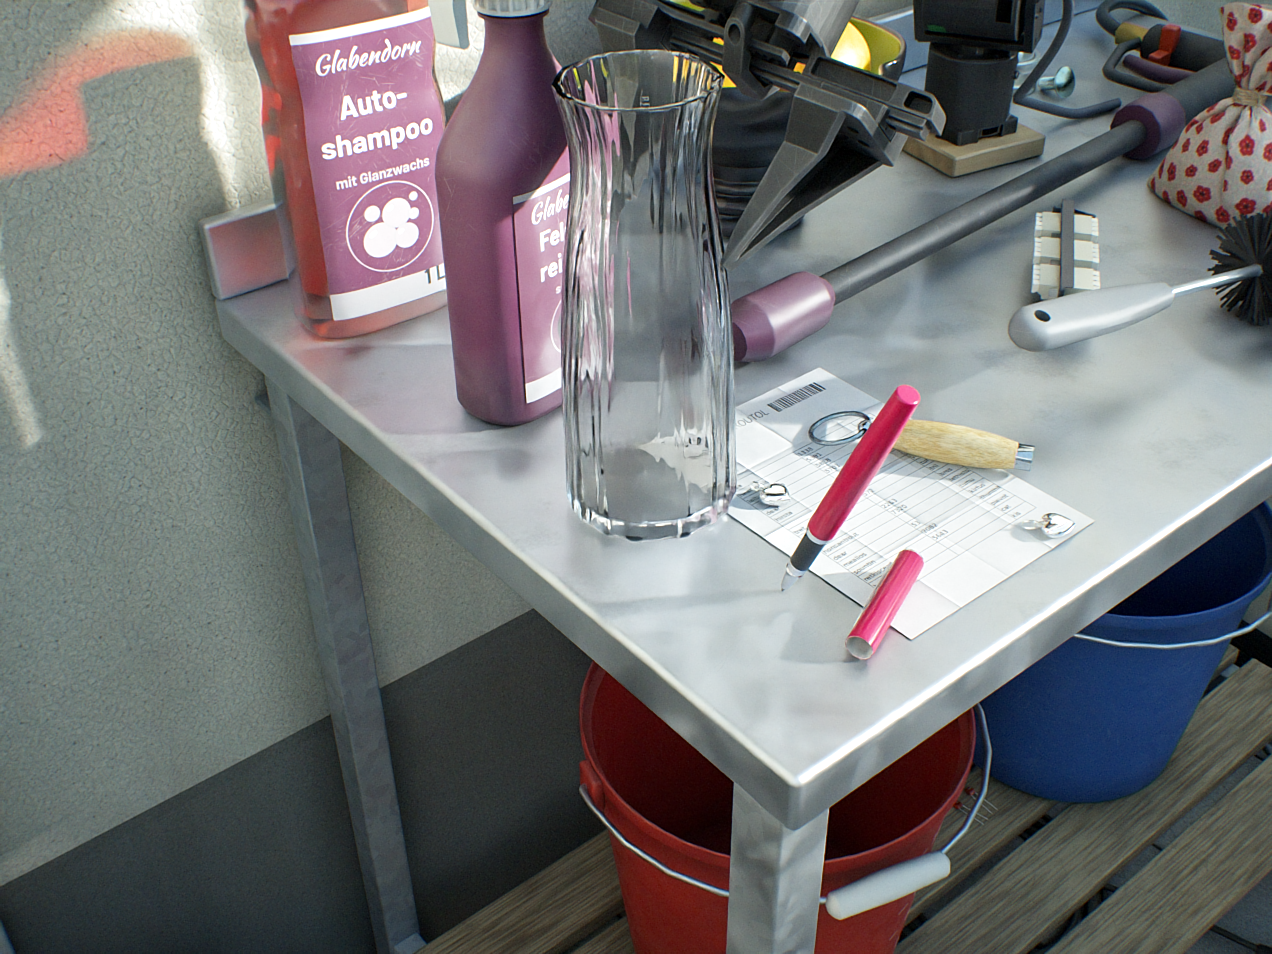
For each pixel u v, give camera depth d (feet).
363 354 2.534
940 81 3.130
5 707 2.895
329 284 2.489
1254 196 2.820
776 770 1.715
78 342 2.633
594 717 3.367
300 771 3.544
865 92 1.861
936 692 1.823
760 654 1.875
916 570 1.951
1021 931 3.746
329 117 2.329
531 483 2.201
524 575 2.074
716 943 3.206
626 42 1.932
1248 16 2.712
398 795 3.835
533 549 2.065
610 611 1.949
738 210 2.866
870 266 2.601
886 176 3.154
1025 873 3.901
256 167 2.705
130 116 2.501
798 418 2.340
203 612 3.114
